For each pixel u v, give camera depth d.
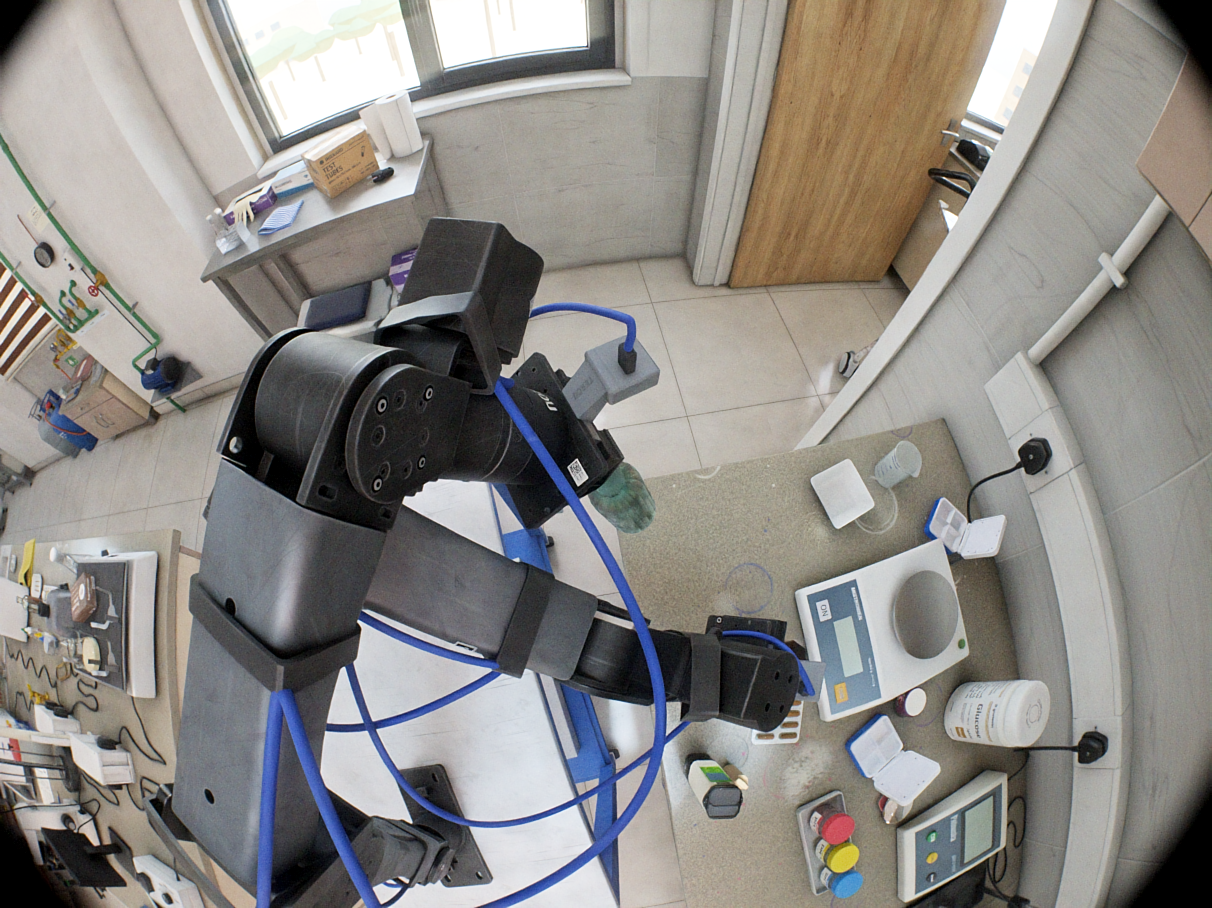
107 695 0.433
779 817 0.396
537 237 1.853
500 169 1.497
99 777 0.254
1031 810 0.281
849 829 0.328
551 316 1.920
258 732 0.092
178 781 0.078
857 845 0.354
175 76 0.611
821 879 0.324
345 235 1.573
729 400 1.706
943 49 0.777
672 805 0.419
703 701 0.240
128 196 0.739
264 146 1.141
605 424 1.674
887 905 0.282
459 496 0.594
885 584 0.479
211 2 0.492
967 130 1.267
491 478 0.246
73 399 1.263
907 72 0.912
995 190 0.386
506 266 0.202
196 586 0.104
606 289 1.985
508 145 1.406
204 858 0.317
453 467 0.213
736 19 0.865
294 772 0.100
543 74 1.245
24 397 1.190
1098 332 0.283
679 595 0.546
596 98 1.281
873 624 0.458
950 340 0.596
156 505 1.548
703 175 1.570
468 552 0.228
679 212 1.835
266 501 0.109
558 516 1.522
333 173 1.049
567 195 1.674
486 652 0.223
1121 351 0.249
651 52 1.123
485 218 1.700
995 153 0.355
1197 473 0.135
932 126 1.110
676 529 0.585
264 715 0.094
